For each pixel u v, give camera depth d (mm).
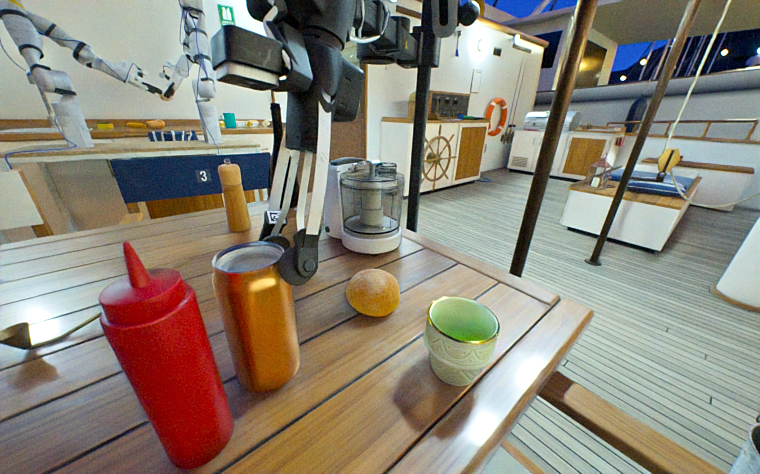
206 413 232
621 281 1910
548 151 889
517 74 5099
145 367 191
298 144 271
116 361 346
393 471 246
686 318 1570
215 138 1622
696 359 1304
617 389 1153
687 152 3950
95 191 1662
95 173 1637
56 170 1536
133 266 185
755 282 1613
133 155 1362
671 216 2144
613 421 373
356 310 443
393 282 434
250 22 2332
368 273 439
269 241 329
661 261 2186
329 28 254
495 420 287
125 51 1939
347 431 275
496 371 342
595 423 372
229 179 662
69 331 380
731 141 3575
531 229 997
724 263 2175
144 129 1814
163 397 205
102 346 367
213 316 424
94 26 1816
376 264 578
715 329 1492
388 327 409
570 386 420
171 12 2018
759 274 1595
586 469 890
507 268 2042
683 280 1936
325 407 297
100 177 1656
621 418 377
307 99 257
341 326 409
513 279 533
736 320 1562
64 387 313
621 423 371
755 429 792
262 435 271
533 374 339
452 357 296
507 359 359
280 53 225
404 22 798
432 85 3863
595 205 2497
